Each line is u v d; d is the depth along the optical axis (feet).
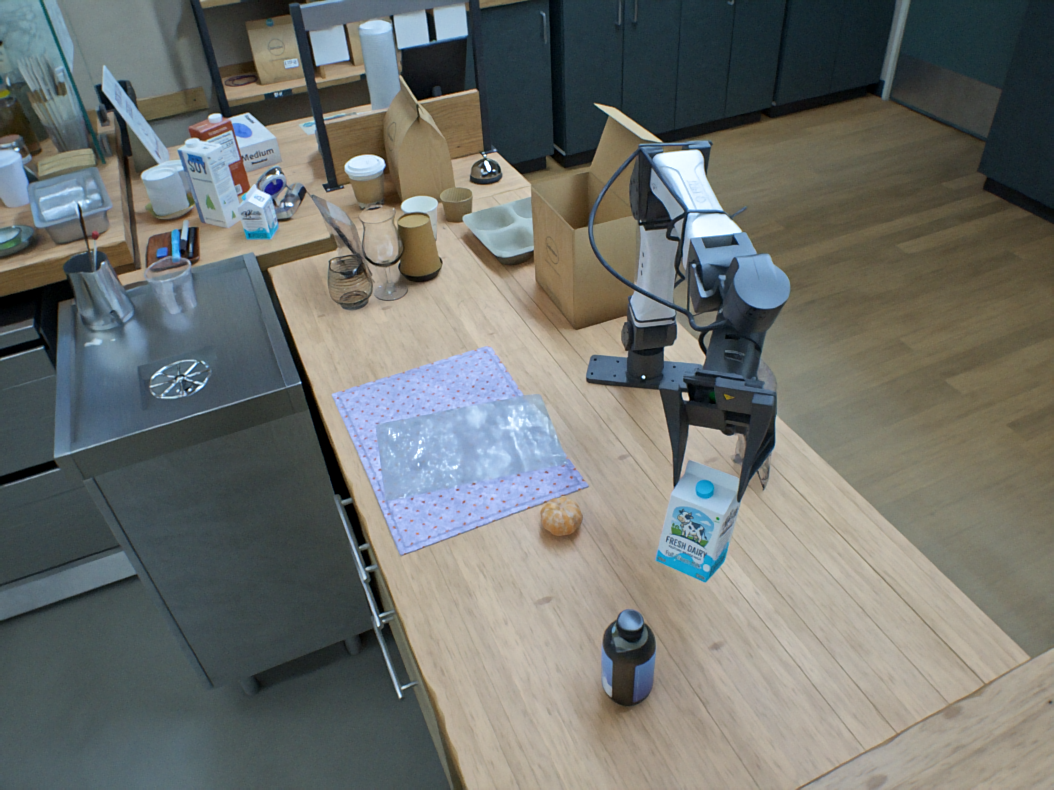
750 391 2.597
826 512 3.772
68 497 6.365
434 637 3.375
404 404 4.541
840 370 8.973
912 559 3.535
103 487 4.541
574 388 4.576
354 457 4.243
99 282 5.143
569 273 4.813
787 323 9.709
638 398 4.478
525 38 11.793
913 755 2.711
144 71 11.381
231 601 5.477
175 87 11.671
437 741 5.027
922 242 10.980
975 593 6.641
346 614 6.050
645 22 12.247
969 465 7.755
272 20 11.137
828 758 2.884
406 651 5.142
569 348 4.867
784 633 3.292
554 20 11.944
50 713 6.265
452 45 6.633
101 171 6.717
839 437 8.159
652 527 3.765
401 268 5.543
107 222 5.821
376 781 5.734
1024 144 11.013
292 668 6.479
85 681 6.474
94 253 4.905
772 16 13.105
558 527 3.671
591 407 4.443
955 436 8.071
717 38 12.925
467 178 6.770
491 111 12.242
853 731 2.955
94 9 10.693
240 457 4.816
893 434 8.146
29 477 6.128
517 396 4.539
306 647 6.081
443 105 6.751
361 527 5.682
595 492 3.956
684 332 4.927
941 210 11.640
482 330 5.062
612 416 4.376
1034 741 2.716
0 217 6.158
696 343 4.835
